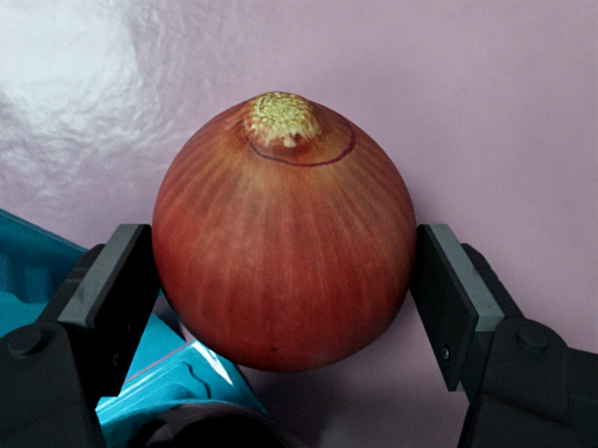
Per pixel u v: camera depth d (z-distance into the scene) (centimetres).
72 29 14.5
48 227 15.3
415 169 15.6
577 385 7.2
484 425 5.4
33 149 14.9
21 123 14.8
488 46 15.2
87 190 15.2
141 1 14.5
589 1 15.1
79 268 9.7
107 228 15.4
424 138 15.5
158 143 15.1
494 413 5.6
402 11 14.9
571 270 16.3
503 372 6.8
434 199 15.7
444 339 9.4
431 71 15.2
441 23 15.0
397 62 15.1
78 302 8.1
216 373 15.9
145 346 15.5
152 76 14.8
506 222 16.0
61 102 14.8
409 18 14.9
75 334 7.9
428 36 15.0
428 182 15.7
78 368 7.2
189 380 15.7
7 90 14.7
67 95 14.8
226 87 15.0
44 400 6.2
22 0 14.3
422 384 16.6
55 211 15.2
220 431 9.8
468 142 15.5
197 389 15.7
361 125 15.3
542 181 15.8
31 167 15.0
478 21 15.1
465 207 15.8
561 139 15.7
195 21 14.7
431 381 16.6
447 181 15.7
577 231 16.1
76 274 9.5
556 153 15.7
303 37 14.9
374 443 16.8
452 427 16.8
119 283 8.9
